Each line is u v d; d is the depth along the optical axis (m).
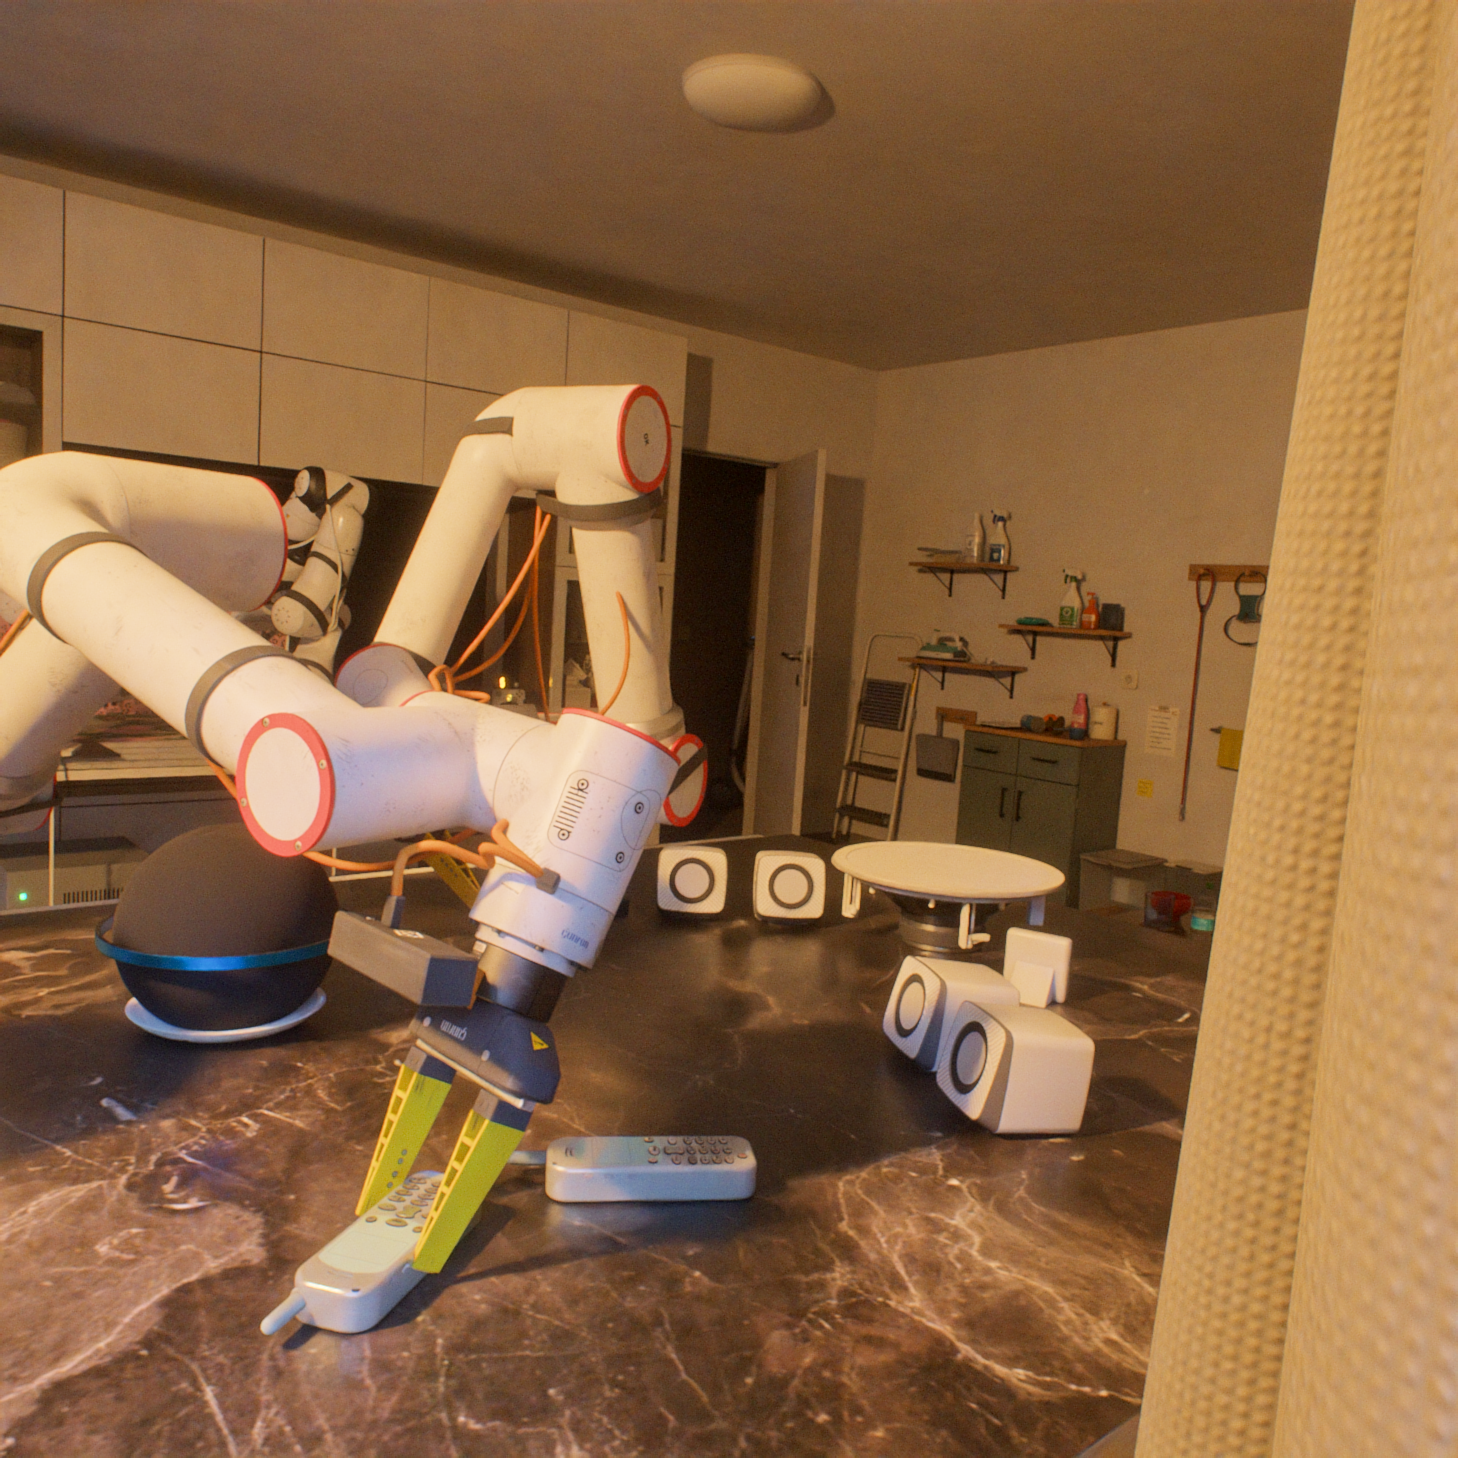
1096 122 3.147
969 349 5.873
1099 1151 0.874
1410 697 0.110
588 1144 0.781
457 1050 0.684
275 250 4.120
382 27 2.869
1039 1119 0.881
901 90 3.030
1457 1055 0.101
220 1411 0.544
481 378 4.651
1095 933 1.499
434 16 2.797
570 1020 1.073
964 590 6.129
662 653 1.461
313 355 4.242
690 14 2.709
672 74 3.023
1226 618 5.056
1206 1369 0.210
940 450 6.235
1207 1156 0.211
